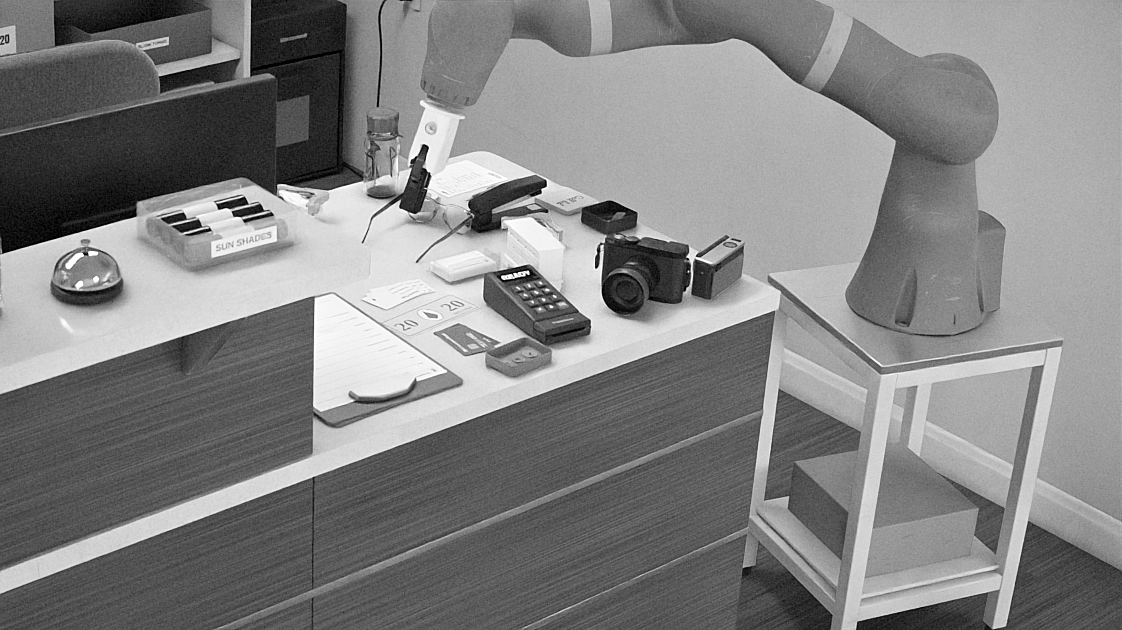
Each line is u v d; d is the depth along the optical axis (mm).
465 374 3038
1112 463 4146
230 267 2498
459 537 3089
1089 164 3956
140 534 2650
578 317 3160
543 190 3637
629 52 4741
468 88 3368
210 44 5042
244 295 2444
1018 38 3977
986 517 4330
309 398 2764
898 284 3586
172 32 4950
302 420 2772
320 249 2560
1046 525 4302
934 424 4450
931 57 3477
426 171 3426
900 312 3611
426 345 3105
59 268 2380
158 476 2638
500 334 3155
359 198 3546
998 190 4131
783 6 3366
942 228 3538
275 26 5203
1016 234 4135
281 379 2715
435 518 3039
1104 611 4066
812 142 4439
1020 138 4052
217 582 2790
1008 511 3827
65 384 2473
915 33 4150
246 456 2730
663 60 4673
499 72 5079
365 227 3446
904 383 3529
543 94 4992
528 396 3056
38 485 2509
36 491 2511
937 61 3436
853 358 3563
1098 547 4223
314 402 2913
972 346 3582
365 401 2931
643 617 3500
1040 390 3681
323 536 2894
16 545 2524
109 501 2599
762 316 3373
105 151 2656
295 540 2859
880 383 3502
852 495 3641
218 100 2736
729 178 4647
